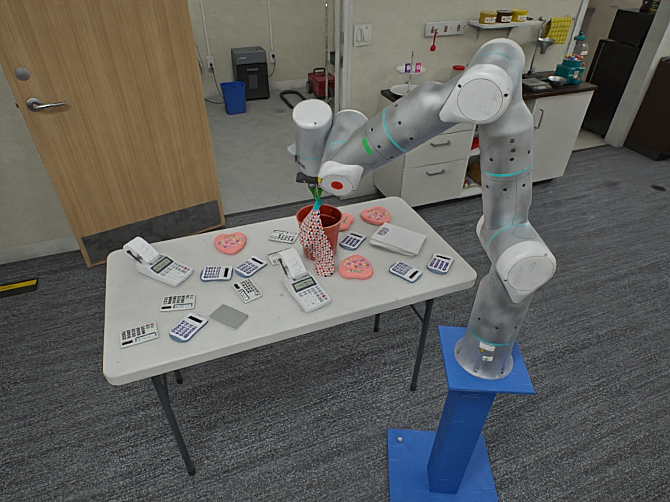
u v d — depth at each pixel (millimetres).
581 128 4594
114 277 1495
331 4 5205
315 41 5383
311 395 1981
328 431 1842
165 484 1663
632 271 2707
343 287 1463
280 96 5280
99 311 2394
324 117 1058
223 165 3834
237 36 5037
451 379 1167
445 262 1556
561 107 3101
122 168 2477
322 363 2125
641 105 3989
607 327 2329
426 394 1990
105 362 1208
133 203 2618
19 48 1960
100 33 2095
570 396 1987
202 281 1482
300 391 1997
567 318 2380
